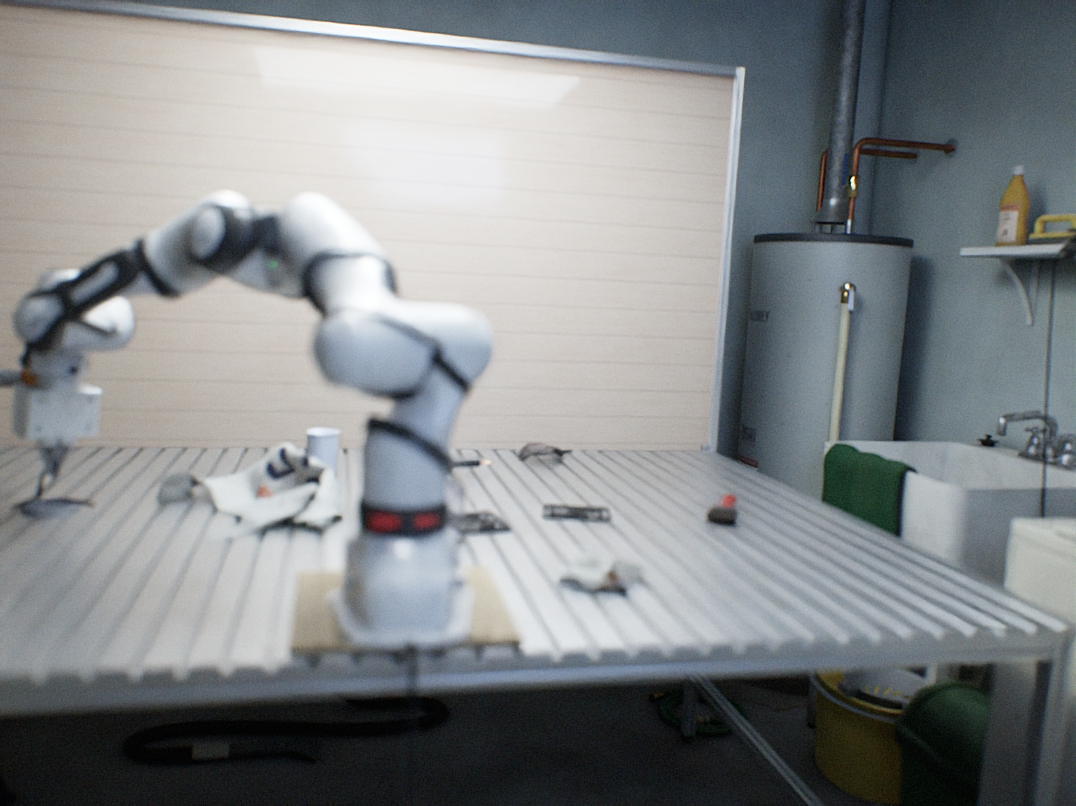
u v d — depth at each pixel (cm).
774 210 331.3
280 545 145.9
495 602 121.0
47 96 204.2
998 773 156.8
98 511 160.8
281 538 149.7
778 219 332.2
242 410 223.2
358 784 229.7
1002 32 273.8
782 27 321.9
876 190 336.4
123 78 206.9
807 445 288.3
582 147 231.6
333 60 215.9
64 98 205.0
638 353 242.8
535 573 137.8
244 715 262.4
